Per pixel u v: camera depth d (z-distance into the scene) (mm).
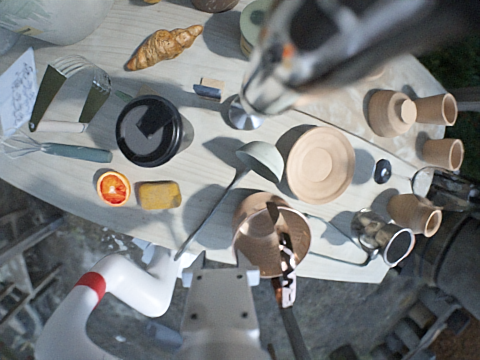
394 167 433
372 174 430
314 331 1659
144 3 283
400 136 397
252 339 121
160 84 335
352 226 452
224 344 102
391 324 1907
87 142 343
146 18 294
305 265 473
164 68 328
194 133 362
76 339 152
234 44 330
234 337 114
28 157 326
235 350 98
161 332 1460
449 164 331
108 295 1307
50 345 120
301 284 1446
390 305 1752
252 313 144
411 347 1513
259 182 405
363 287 1568
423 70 374
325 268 485
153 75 329
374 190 442
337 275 498
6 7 80
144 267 1266
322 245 463
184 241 421
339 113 369
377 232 370
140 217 397
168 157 220
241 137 378
